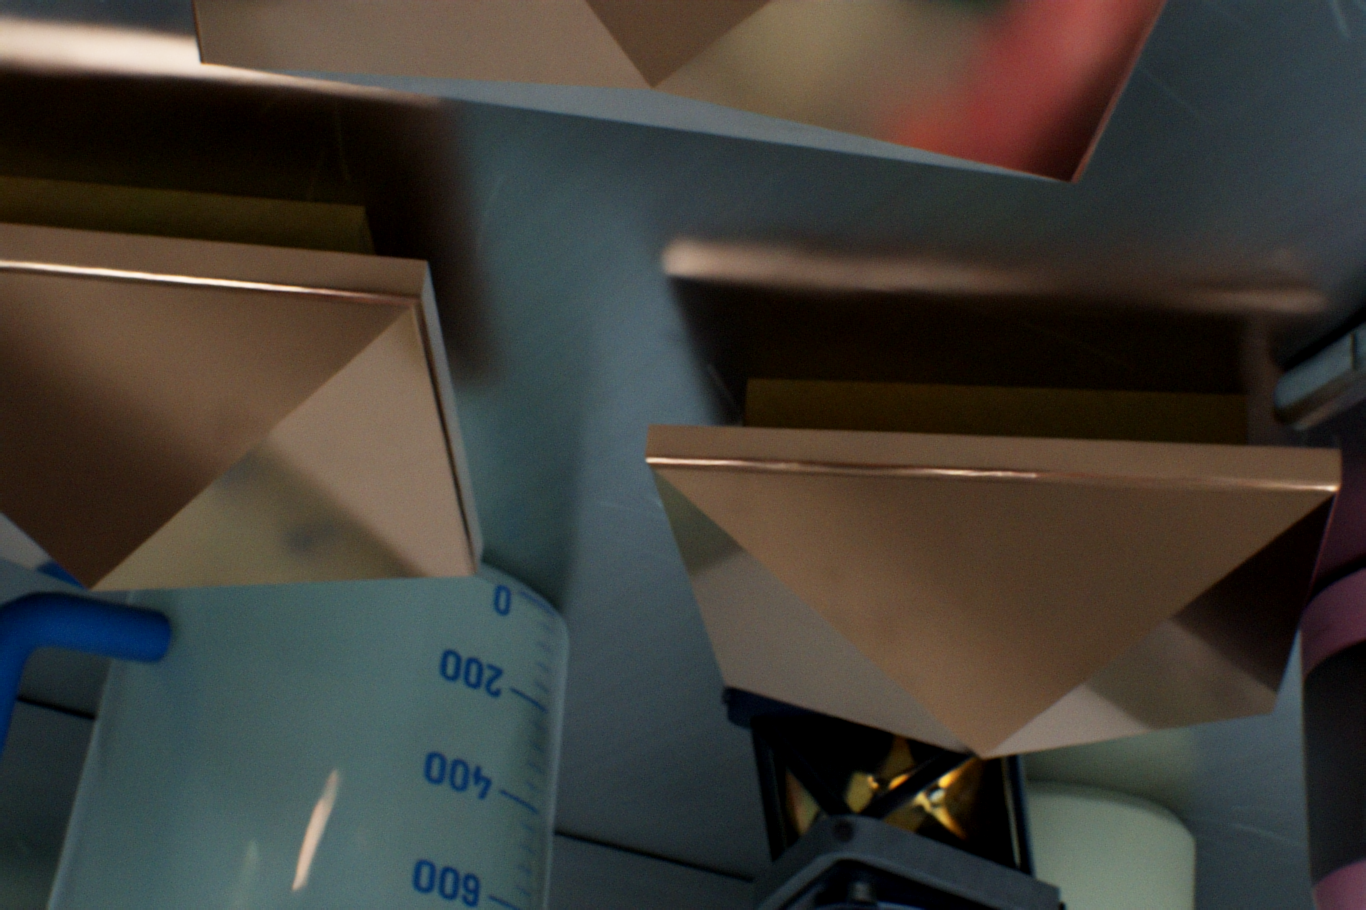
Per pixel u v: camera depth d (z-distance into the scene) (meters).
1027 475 0.403
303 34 0.286
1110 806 0.634
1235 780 0.622
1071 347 0.410
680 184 0.374
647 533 0.508
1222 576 0.409
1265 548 0.405
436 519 0.442
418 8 0.264
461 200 0.386
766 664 0.482
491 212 0.388
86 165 0.388
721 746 0.641
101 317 0.375
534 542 0.520
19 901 0.653
